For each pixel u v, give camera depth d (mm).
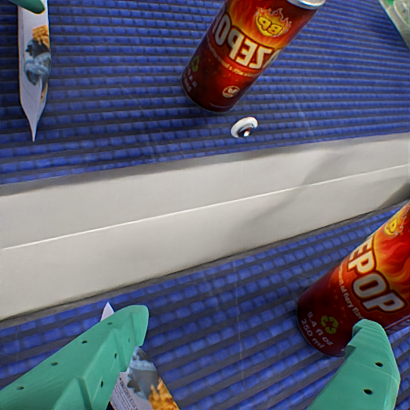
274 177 298
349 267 210
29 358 184
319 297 231
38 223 212
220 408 202
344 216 503
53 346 193
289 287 265
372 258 193
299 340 243
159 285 234
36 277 269
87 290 329
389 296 185
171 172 222
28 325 194
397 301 183
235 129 189
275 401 215
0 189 168
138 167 202
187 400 199
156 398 144
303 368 232
